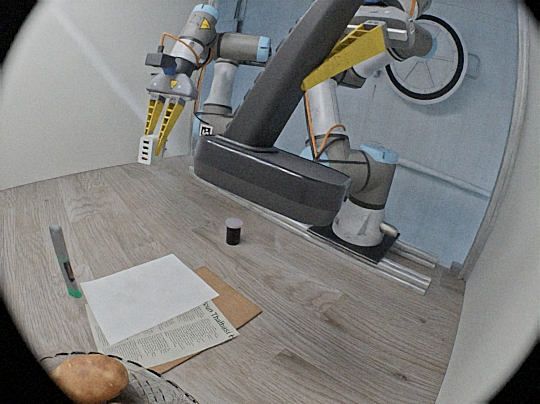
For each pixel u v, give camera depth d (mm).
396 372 302
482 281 380
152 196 722
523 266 212
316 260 573
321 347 352
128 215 602
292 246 613
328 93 538
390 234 568
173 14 835
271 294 455
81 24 578
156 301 374
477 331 267
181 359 286
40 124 591
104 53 696
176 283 426
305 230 646
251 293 449
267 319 396
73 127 701
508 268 266
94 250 447
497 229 422
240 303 416
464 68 871
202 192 806
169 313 358
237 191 180
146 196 714
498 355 158
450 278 540
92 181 729
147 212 636
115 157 874
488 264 390
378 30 216
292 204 166
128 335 294
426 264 583
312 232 616
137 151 944
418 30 389
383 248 582
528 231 236
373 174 534
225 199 788
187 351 302
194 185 845
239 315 390
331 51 212
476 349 229
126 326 307
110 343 271
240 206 762
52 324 249
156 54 410
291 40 178
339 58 209
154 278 426
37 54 492
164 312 357
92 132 768
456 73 906
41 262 352
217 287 442
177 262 486
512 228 317
